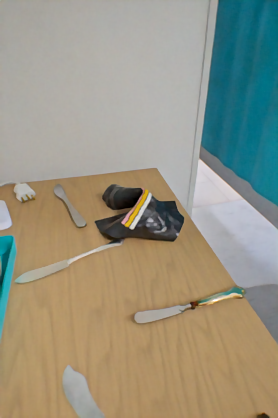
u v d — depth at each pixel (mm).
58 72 578
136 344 338
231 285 408
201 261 447
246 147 890
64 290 403
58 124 630
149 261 447
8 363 321
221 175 1091
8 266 401
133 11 552
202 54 622
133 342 340
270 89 767
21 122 611
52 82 585
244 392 295
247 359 323
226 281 414
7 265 402
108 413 281
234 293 386
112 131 666
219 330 352
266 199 840
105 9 540
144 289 403
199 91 663
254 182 876
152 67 613
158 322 361
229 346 335
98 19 546
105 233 504
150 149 711
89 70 589
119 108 642
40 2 513
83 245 479
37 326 358
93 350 333
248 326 356
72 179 665
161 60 610
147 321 355
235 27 862
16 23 521
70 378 306
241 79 862
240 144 915
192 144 731
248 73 835
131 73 610
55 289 405
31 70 565
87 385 300
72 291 402
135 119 663
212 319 364
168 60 613
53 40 547
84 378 306
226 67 932
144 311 367
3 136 618
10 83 569
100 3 534
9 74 560
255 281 1268
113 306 381
